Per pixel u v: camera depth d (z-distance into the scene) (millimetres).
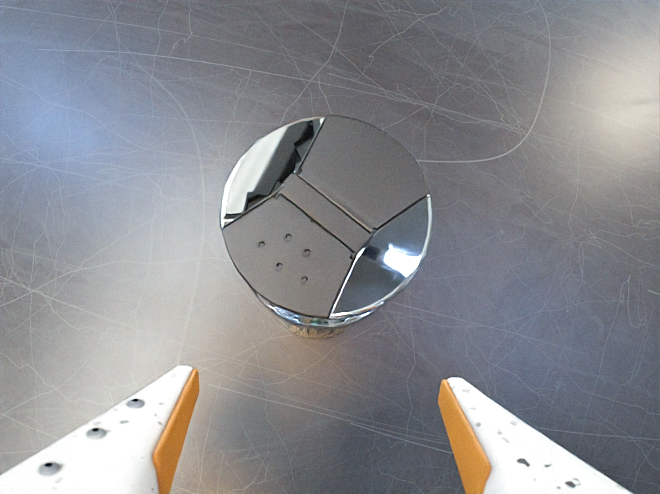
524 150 259
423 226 125
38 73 255
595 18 286
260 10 271
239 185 125
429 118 260
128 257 234
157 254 235
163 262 234
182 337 226
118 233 236
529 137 261
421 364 229
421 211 126
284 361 226
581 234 249
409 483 216
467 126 260
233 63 262
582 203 254
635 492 219
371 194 126
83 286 229
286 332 230
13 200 237
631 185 258
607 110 269
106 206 239
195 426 217
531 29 279
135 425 84
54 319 224
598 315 240
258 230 122
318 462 216
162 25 266
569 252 247
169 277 232
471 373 230
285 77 261
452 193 250
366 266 121
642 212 255
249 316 230
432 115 261
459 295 238
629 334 238
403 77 265
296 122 130
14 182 239
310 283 120
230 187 124
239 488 212
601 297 242
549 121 264
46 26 263
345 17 273
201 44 264
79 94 253
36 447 209
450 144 257
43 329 223
